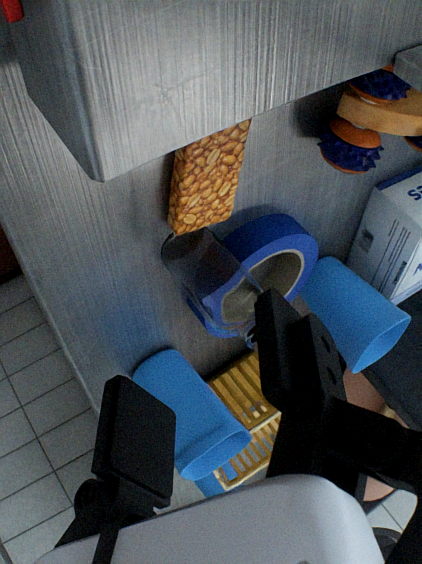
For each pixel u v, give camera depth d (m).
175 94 0.167
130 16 0.137
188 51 0.157
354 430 0.121
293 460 0.120
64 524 1.163
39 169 0.261
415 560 0.093
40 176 0.265
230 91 0.180
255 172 0.365
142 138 0.173
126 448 0.172
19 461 1.252
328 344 0.158
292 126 0.351
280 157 0.368
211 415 0.416
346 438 0.121
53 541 1.139
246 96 0.186
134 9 0.136
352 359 0.474
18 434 1.294
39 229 0.290
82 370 0.416
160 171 0.313
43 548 1.128
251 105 0.190
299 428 0.125
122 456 0.169
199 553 0.102
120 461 0.167
